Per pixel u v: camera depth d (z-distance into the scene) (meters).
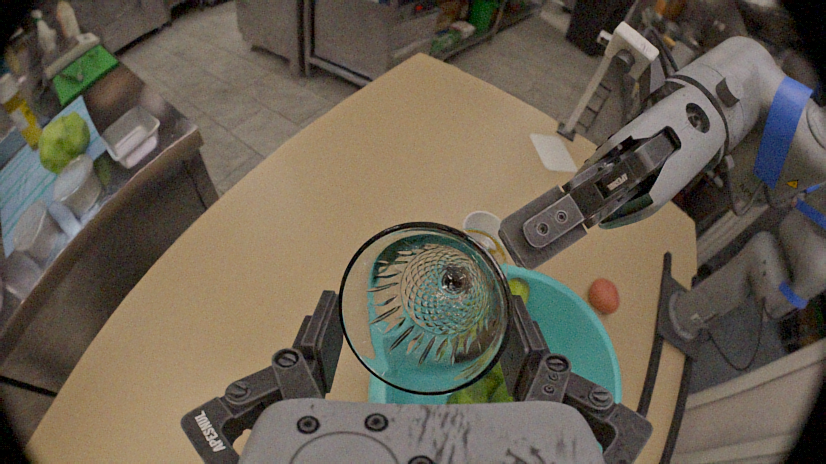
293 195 0.640
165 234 0.647
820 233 0.223
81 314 0.468
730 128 0.140
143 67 2.071
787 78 0.109
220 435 0.082
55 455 0.247
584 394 0.100
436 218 0.661
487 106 0.903
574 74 2.866
